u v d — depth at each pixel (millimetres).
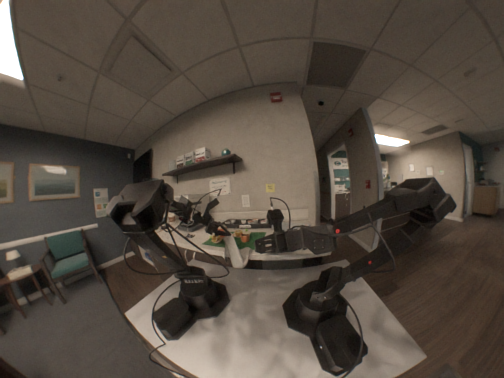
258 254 480
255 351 101
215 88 878
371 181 1221
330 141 2501
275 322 187
